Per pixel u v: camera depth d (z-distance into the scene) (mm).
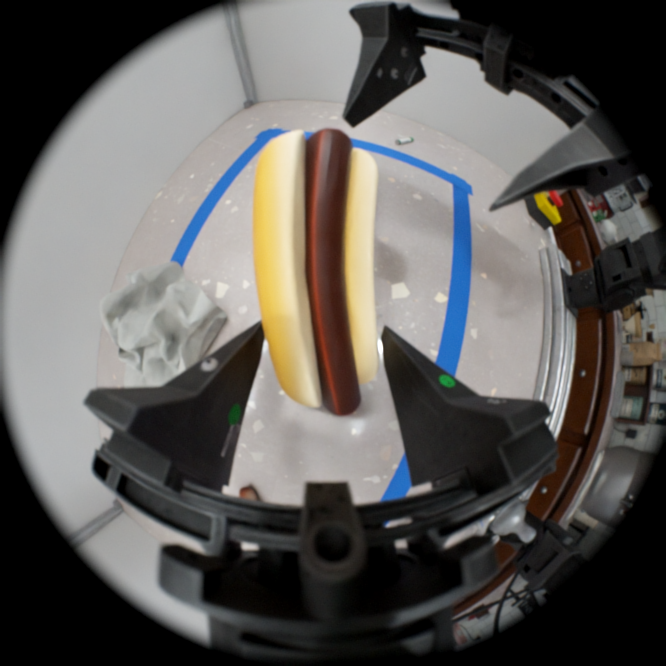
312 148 55
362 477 160
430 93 145
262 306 77
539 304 195
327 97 211
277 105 216
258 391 164
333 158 57
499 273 193
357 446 163
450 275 186
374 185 72
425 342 177
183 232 175
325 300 83
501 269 194
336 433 164
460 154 220
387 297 179
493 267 193
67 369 80
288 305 72
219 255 175
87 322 121
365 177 70
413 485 60
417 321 178
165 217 177
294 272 69
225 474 53
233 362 64
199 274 172
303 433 162
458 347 178
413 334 177
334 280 83
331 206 69
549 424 135
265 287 72
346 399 94
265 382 165
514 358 182
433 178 203
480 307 185
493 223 202
